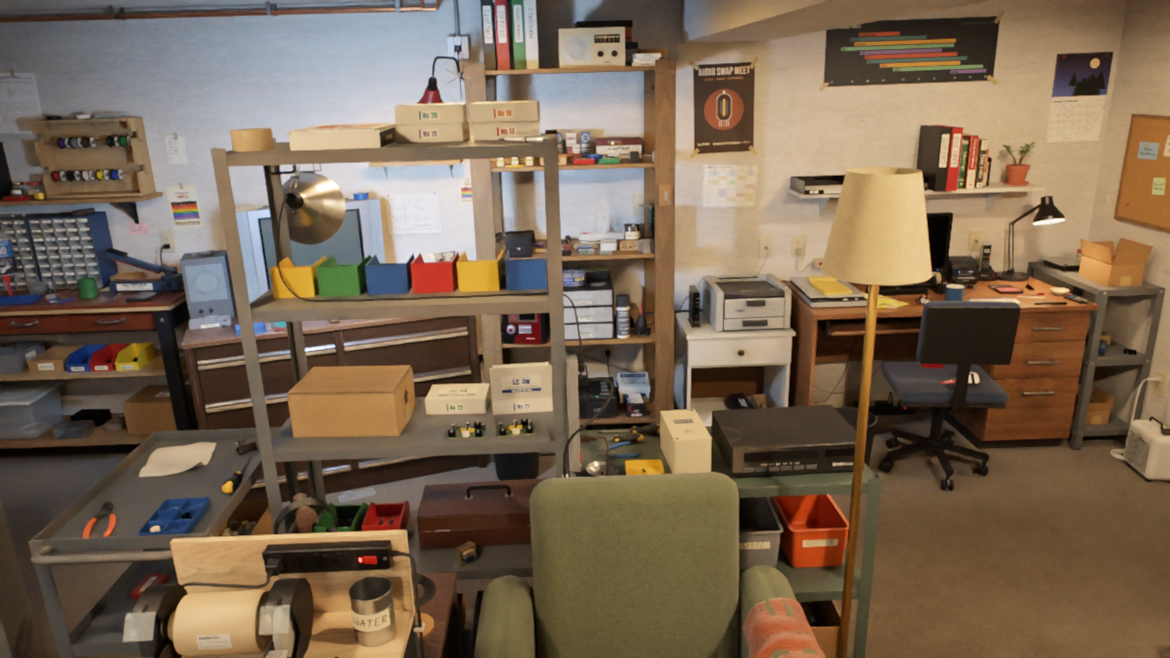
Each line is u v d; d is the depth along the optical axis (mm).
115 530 1944
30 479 3890
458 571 2213
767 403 4242
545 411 2290
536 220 4088
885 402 4330
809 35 3856
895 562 3045
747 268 4196
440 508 2315
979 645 2596
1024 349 3724
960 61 3912
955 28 3865
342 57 3825
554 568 1940
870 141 4017
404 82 3867
